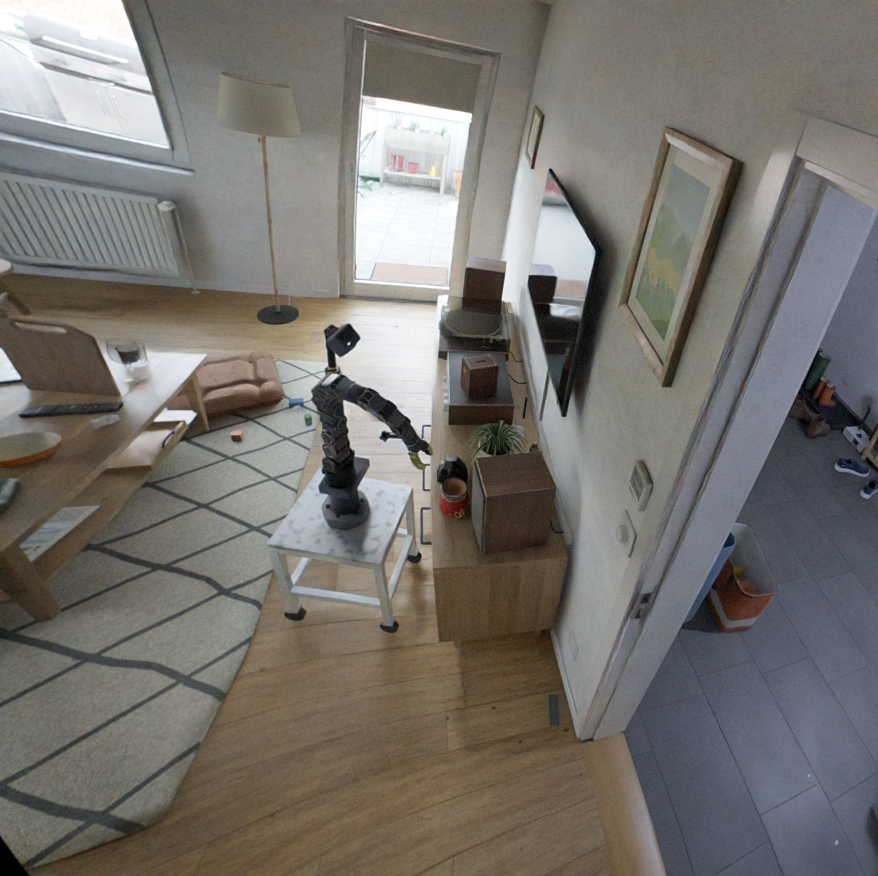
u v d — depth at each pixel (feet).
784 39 2.396
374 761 4.262
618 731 5.280
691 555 3.549
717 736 5.657
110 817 3.585
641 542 3.539
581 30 6.736
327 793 3.980
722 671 6.553
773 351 2.749
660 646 4.253
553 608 5.694
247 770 3.961
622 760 5.045
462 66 9.942
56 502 4.189
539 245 6.706
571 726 5.240
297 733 4.249
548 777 4.659
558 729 5.157
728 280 2.682
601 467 4.523
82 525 4.840
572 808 4.472
